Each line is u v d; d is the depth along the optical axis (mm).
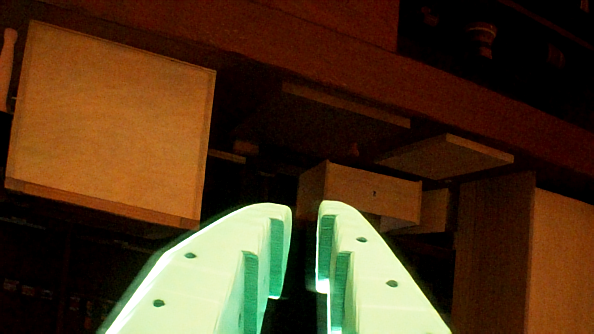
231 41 1356
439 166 1915
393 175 2233
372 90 1494
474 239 2073
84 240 5312
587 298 1918
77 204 1310
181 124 1422
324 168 2156
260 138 1920
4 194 5049
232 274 81
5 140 1330
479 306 1996
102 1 1244
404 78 1536
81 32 1341
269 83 1499
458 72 2262
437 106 1571
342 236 91
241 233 89
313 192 2254
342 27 1551
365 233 92
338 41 1467
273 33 1399
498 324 1895
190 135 1429
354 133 1708
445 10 1935
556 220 1879
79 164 1318
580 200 2120
